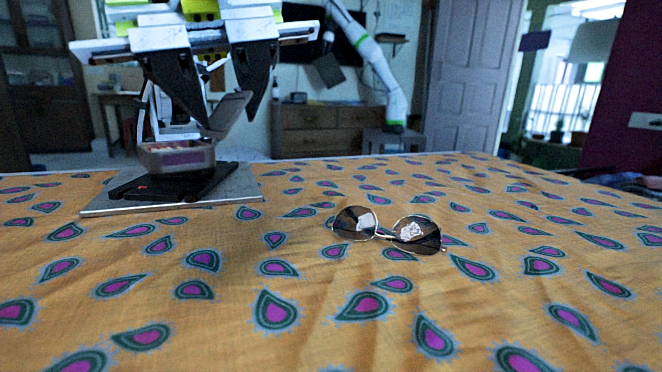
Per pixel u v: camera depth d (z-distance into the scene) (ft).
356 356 0.713
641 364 0.720
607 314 0.878
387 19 8.841
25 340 0.723
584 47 9.666
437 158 2.695
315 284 0.961
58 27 11.429
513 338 0.781
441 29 8.216
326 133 7.790
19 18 11.002
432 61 8.419
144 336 0.746
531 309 0.887
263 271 1.016
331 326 0.798
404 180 2.040
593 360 0.726
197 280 0.959
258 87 0.901
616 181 5.116
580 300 0.933
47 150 12.553
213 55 0.995
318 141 7.781
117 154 12.936
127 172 1.888
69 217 1.343
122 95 11.742
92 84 13.103
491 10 8.581
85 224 1.286
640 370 0.704
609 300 0.938
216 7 0.834
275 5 0.934
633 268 1.114
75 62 12.232
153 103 1.500
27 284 0.912
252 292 0.914
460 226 1.398
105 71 13.121
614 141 6.825
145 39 0.807
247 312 0.835
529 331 0.806
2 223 1.269
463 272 1.052
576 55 9.906
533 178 2.197
